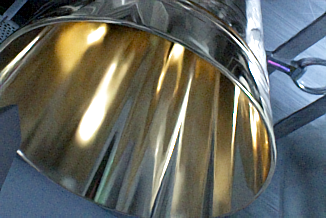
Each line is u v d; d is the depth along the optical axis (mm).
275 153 117
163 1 114
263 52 137
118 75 197
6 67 140
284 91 304
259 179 131
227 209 141
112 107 186
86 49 189
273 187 372
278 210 389
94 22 196
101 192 162
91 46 192
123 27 213
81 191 160
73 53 181
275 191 374
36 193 333
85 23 189
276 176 362
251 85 110
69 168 163
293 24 269
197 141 171
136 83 198
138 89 196
